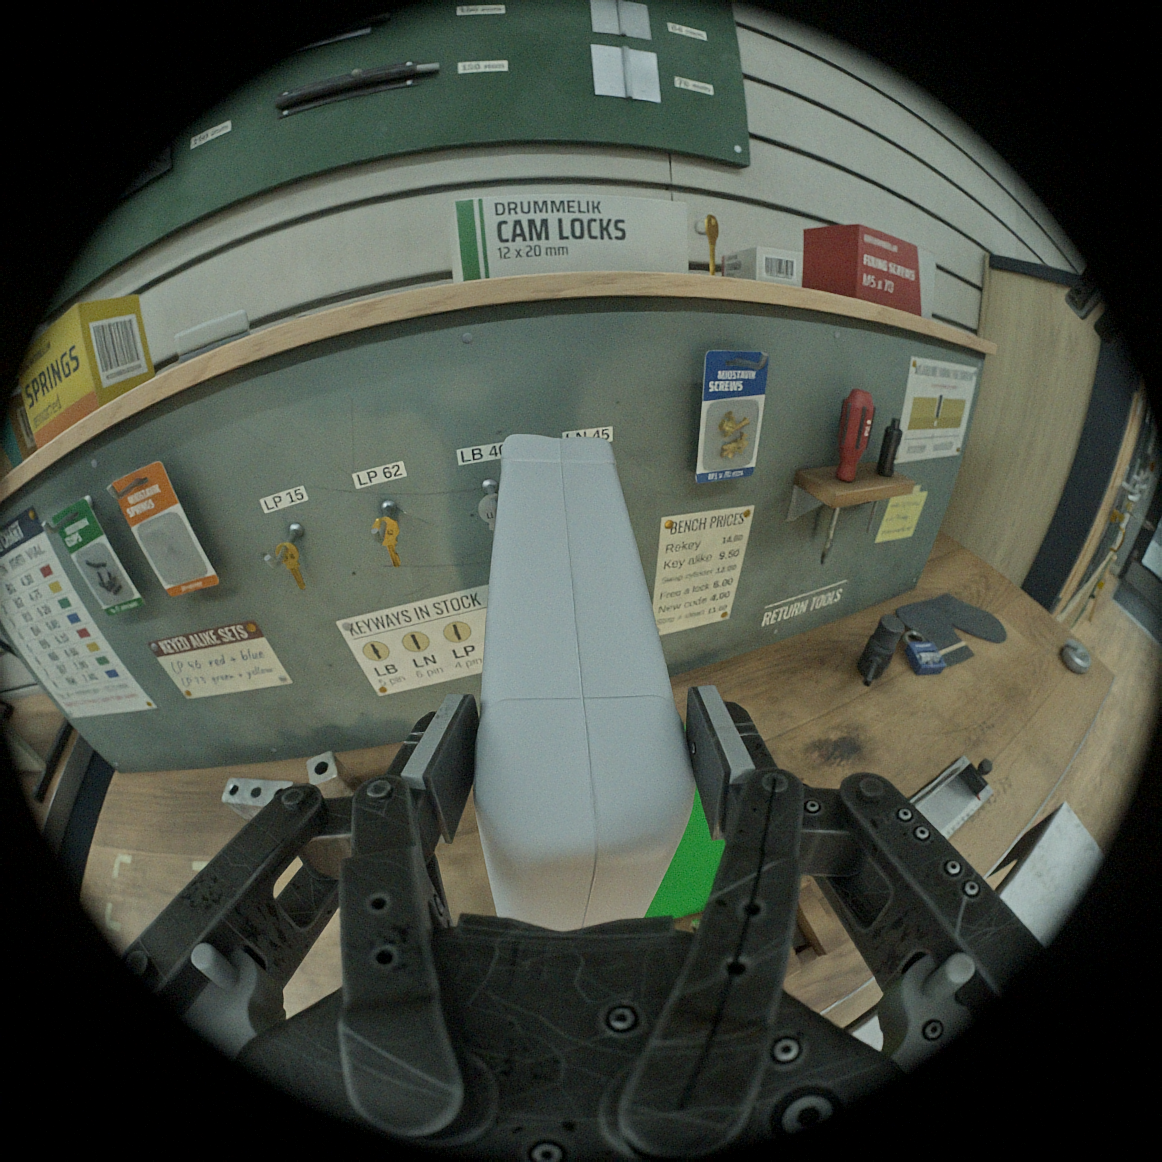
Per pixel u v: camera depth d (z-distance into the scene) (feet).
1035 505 1.820
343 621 1.126
